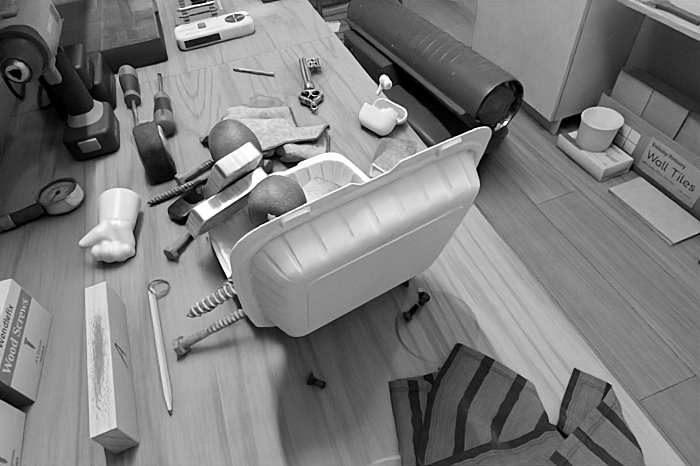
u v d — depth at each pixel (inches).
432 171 11.30
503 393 15.45
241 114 25.88
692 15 49.86
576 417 14.72
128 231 20.81
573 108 73.39
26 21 20.47
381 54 70.63
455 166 11.50
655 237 60.66
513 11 73.61
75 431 15.89
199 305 12.18
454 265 19.26
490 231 20.34
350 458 14.57
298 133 24.78
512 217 65.10
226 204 18.49
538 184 69.07
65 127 26.05
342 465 14.45
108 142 26.03
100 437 14.15
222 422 15.67
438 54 60.95
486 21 81.27
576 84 69.71
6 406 15.56
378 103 26.73
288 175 22.07
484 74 55.83
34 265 21.27
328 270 10.72
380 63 68.97
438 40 62.24
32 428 16.09
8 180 25.76
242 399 16.15
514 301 17.87
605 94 69.67
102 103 27.47
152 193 23.98
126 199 21.58
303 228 10.34
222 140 21.59
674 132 61.94
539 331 16.94
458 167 11.52
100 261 21.09
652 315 53.22
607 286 56.30
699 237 60.06
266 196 17.55
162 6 40.94
